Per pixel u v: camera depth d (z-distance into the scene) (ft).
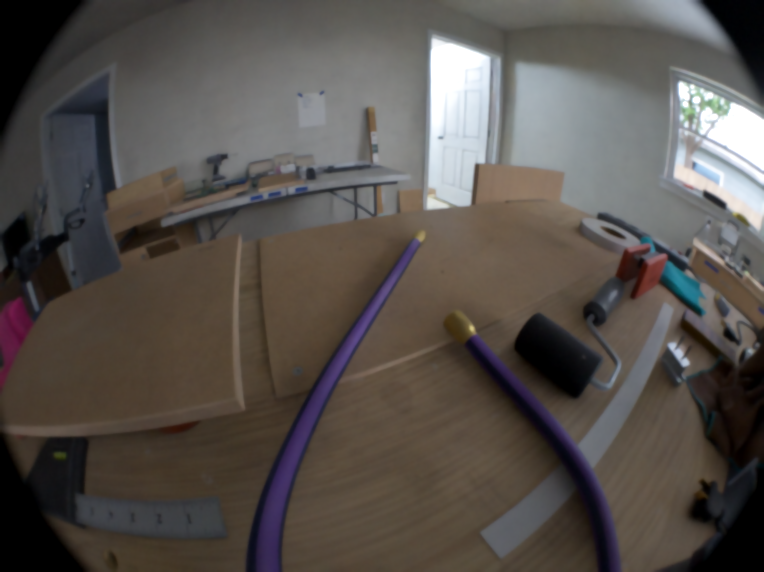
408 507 0.359
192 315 0.596
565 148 6.452
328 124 6.178
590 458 0.378
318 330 0.733
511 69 6.913
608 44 3.352
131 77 2.749
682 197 3.413
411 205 8.369
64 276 3.543
